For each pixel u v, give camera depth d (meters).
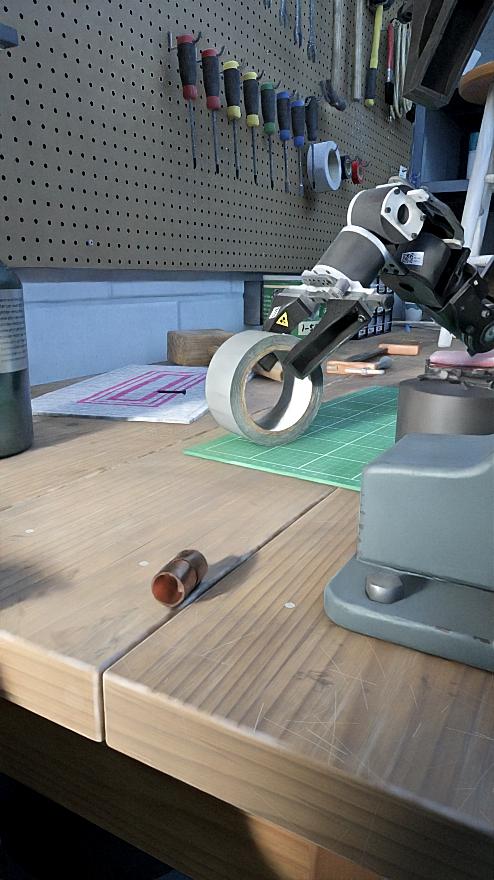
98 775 0.398
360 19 1.703
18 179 0.851
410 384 0.526
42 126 0.874
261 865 0.344
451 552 0.309
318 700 0.249
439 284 0.706
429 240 0.667
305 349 0.576
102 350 1.071
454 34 0.391
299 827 0.229
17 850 0.795
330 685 0.258
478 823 0.195
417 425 0.507
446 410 0.488
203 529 0.415
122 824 0.396
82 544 0.390
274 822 0.235
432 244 0.667
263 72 1.244
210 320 1.357
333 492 0.489
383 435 0.649
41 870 0.778
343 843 0.221
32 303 0.930
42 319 0.946
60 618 0.306
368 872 0.277
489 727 0.235
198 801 0.357
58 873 0.769
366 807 0.213
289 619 0.307
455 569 0.310
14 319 0.553
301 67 1.523
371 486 0.323
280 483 0.508
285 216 1.554
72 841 0.775
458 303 0.703
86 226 0.972
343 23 1.701
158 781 0.371
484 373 0.524
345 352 1.380
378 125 2.043
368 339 1.667
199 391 0.875
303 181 1.616
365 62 1.874
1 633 0.295
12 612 0.311
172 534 0.406
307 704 0.247
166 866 0.789
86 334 1.032
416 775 0.212
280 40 1.417
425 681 0.261
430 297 0.690
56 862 0.769
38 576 0.348
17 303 0.556
